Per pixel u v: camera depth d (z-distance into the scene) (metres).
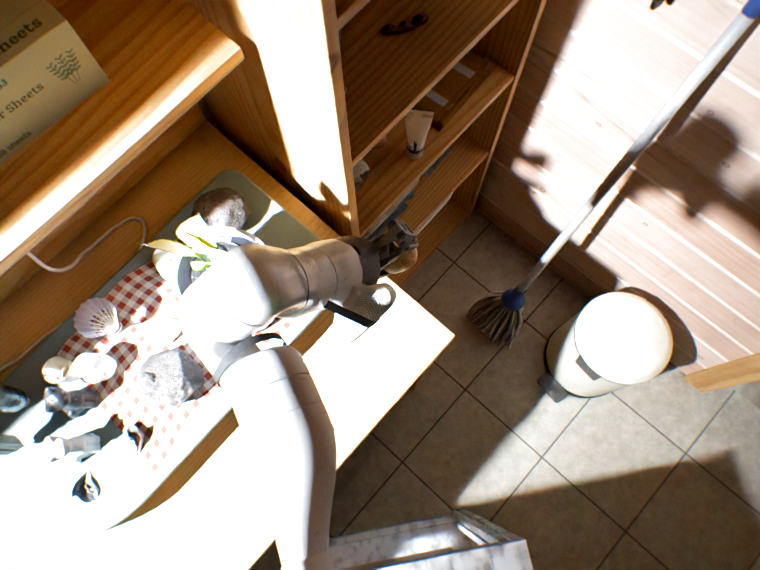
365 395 1.118
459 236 2.167
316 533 0.471
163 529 1.067
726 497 1.912
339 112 0.813
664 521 1.898
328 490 0.489
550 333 2.064
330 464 0.495
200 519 1.069
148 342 1.070
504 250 2.148
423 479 1.949
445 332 1.145
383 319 1.155
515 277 2.120
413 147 1.278
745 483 1.922
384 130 0.991
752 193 1.234
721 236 1.391
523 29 1.246
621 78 1.246
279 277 0.538
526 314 2.084
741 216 1.302
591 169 1.539
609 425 1.978
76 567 1.056
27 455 1.025
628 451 1.955
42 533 0.992
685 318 1.756
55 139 0.774
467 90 1.348
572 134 1.488
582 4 1.178
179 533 1.064
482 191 2.051
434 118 1.326
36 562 1.060
